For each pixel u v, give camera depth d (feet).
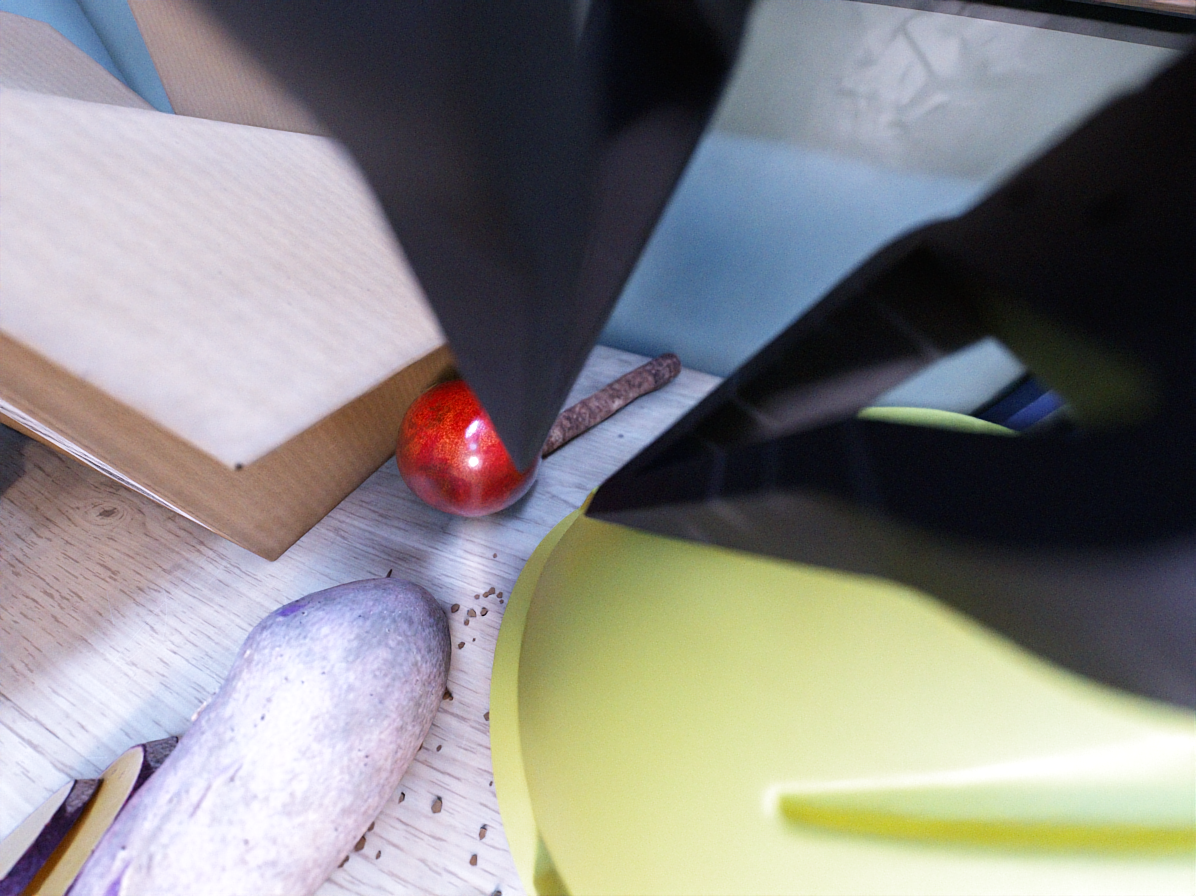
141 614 0.453
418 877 0.319
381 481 0.729
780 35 0.731
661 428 1.053
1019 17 0.608
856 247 0.975
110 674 0.395
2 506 0.535
